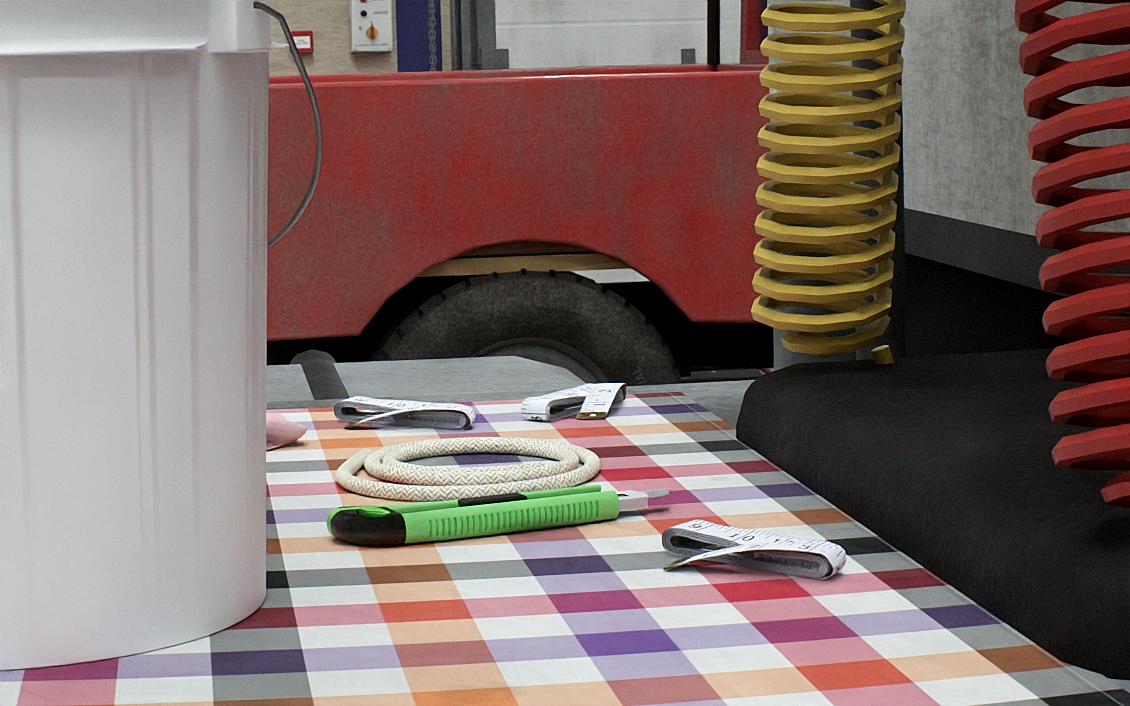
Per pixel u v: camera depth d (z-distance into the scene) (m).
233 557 1.022
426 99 5.182
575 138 5.219
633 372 5.267
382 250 5.185
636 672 0.926
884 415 1.272
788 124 1.453
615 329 5.260
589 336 5.255
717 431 1.508
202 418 0.997
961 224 1.755
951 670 0.903
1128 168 0.914
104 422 0.958
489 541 1.192
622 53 9.415
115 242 0.957
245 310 1.028
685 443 1.467
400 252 5.189
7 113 0.931
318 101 5.158
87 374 0.953
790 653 0.944
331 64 9.361
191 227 0.986
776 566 1.095
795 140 1.394
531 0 9.370
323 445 1.501
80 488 0.954
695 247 5.256
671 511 1.253
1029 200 1.605
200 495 0.997
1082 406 0.913
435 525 1.187
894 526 1.140
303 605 1.061
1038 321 2.339
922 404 1.294
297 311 5.171
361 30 9.273
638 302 6.541
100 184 0.951
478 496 1.298
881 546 1.141
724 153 5.255
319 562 1.152
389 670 0.942
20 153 0.934
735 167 5.259
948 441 1.173
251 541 1.041
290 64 9.345
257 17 1.001
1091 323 0.972
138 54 0.959
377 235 5.183
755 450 1.429
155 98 0.967
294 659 0.963
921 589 1.044
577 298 5.253
